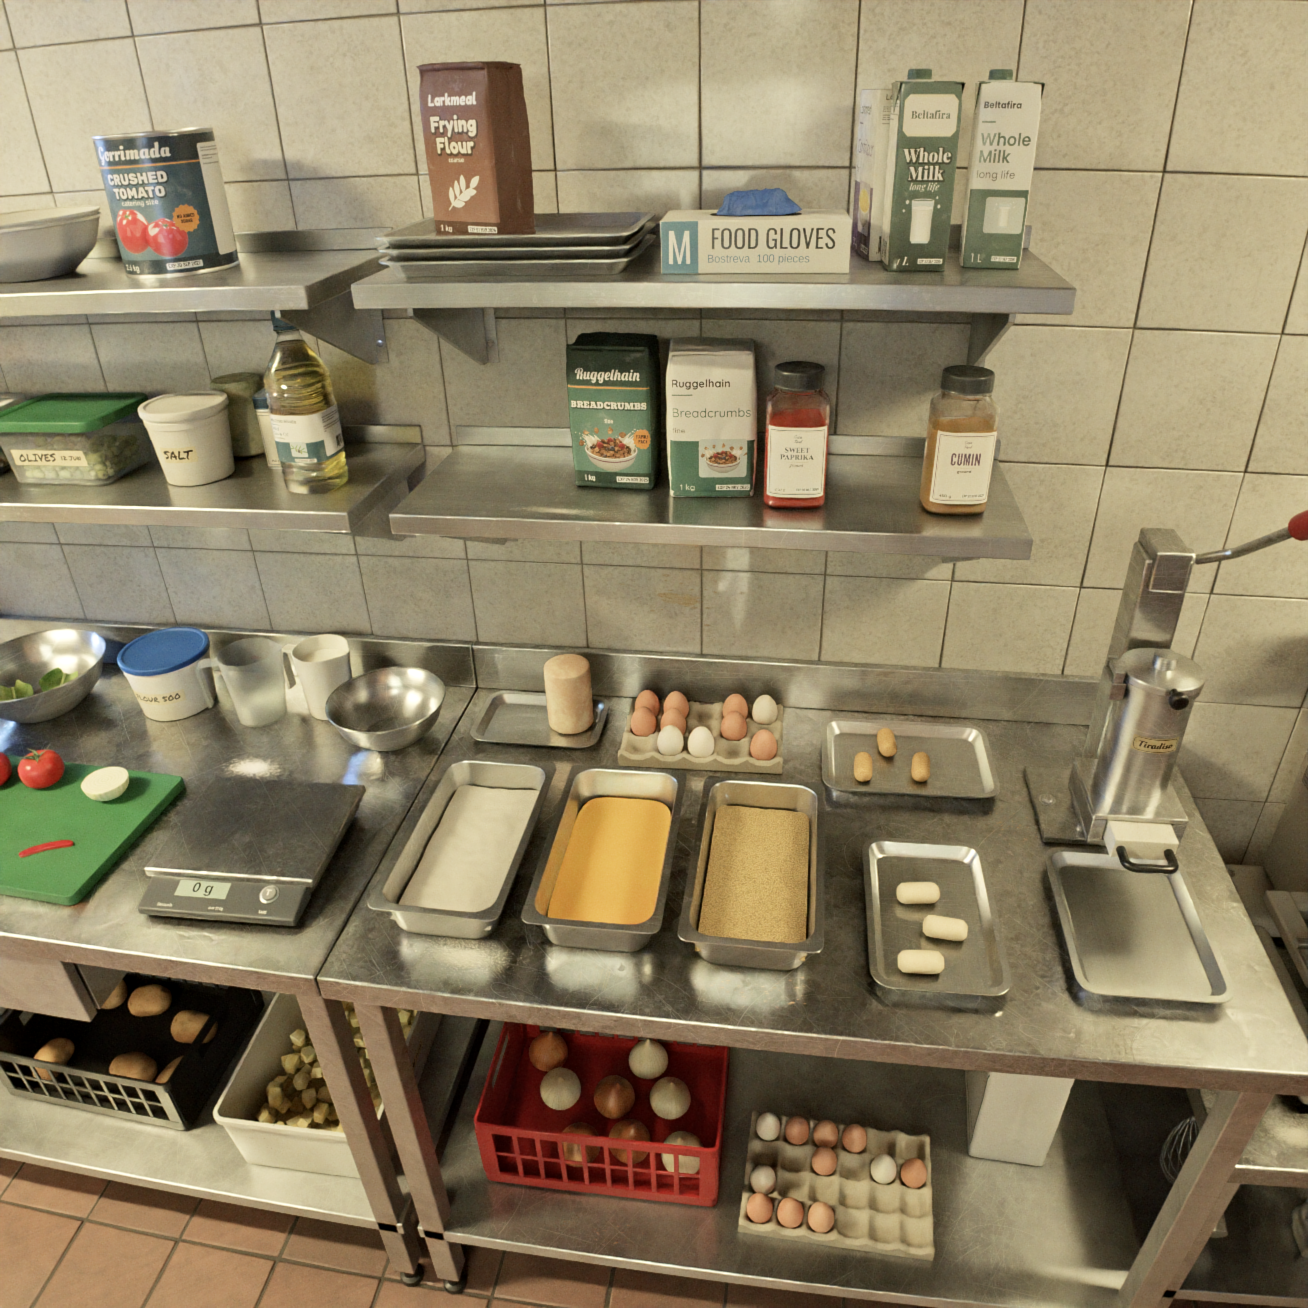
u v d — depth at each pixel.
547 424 1.519
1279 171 1.190
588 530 1.270
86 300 1.206
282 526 1.336
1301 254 1.237
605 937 1.208
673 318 1.410
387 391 1.530
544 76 1.266
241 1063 1.663
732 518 1.259
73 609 1.854
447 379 1.505
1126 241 1.262
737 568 1.598
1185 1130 1.670
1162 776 1.214
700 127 1.274
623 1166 1.550
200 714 1.721
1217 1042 1.081
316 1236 1.756
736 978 1.189
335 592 1.741
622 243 1.135
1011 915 1.264
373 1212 1.552
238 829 1.380
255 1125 1.559
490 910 1.209
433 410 1.535
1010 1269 1.472
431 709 1.676
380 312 1.460
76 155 1.404
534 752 1.602
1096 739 1.335
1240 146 1.183
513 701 1.723
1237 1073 1.050
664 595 1.644
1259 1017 1.107
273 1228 1.768
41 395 1.506
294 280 1.189
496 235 1.120
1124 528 1.464
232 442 1.506
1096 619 1.548
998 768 1.534
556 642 1.725
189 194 1.223
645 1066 1.750
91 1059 1.826
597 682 1.731
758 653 1.675
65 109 1.371
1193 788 1.683
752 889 1.286
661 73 1.245
